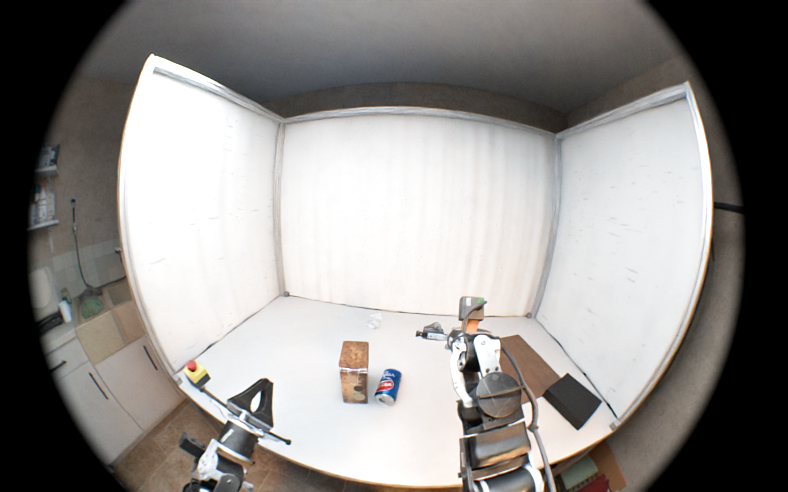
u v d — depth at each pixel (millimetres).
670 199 160
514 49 637
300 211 1017
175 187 412
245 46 620
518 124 746
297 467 582
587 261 586
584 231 615
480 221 912
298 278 1107
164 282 387
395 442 353
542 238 871
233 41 533
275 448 277
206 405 312
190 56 462
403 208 944
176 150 378
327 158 947
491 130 808
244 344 640
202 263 563
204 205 555
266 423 203
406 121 855
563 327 679
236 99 539
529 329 831
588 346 478
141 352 456
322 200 990
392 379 523
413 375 609
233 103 560
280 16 474
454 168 877
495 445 125
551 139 754
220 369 473
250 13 377
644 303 256
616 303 389
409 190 927
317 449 307
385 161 911
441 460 290
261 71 939
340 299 1094
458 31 630
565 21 257
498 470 103
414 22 614
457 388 198
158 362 560
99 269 383
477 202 897
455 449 317
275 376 527
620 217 399
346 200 977
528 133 774
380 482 235
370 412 450
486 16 461
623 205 379
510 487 74
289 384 509
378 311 1049
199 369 388
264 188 911
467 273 970
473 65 918
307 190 988
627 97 374
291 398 455
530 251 901
